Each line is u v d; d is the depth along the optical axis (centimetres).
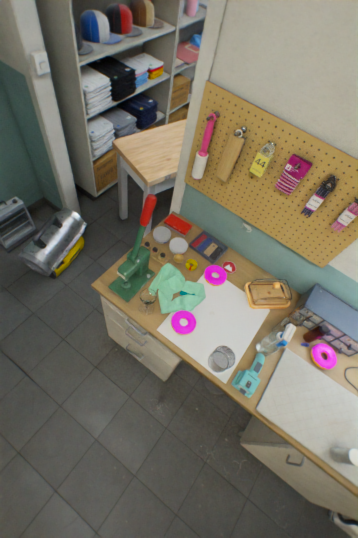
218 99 91.2
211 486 160.4
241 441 163.1
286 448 115.2
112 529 145.1
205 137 98.3
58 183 204.6
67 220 195.9
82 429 165.4
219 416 179.7
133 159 180.4
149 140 192.7
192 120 103.0
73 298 205.8
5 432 159.3
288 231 109.3
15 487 147.9
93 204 254.1
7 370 175.5
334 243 100.7
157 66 221.1
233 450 171.1
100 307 205.3
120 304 114.8
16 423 162.2
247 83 84.4
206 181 117.5
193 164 115.6
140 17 192.6
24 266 213.1
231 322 117.6
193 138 107.1
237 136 91.6
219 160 106.6
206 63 86.7
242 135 94.4
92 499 150.0
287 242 113.2
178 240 131.7
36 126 172.5
